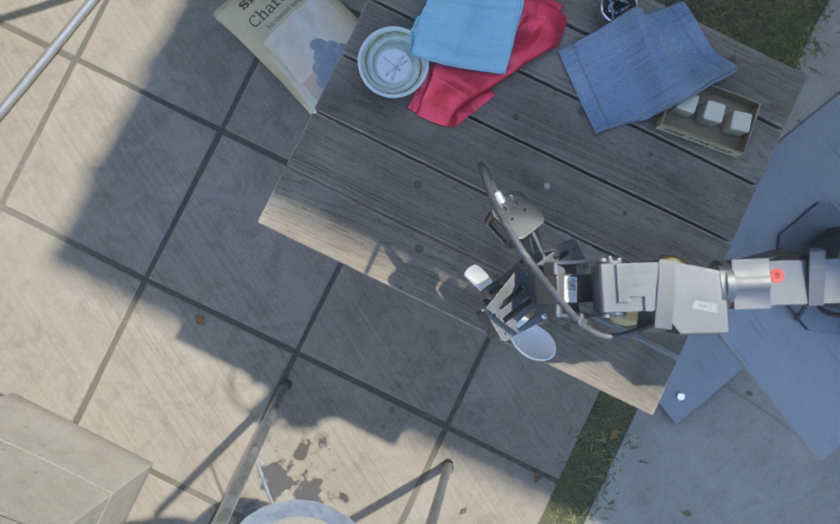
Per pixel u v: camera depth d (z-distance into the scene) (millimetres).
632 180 773
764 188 895
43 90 1396
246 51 1402
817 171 896
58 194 1386
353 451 1370
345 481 1367
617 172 773
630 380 763
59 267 1381
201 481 1364
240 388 1372
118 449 1345
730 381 1380
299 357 1377
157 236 1384
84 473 1195
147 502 1363
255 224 1387
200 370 1373
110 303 1379
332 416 1372
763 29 1411
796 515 1369
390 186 771
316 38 1316
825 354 886
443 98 757
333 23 1326
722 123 770
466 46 753
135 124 1393
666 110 754
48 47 1378
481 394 1375
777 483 1372
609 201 771
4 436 1193
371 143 773
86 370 1372
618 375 763
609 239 769
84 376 1372
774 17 1411
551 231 770
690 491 1370
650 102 757
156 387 1371
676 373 1366
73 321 1376
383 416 1373
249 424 1369
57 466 1178
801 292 514
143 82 1397
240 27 1335
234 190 1390
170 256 1382
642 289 510
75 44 1399
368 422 1372
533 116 775
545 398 1377
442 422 1375
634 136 775
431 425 1374
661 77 733
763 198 894
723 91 759
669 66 731
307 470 1364
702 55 770
